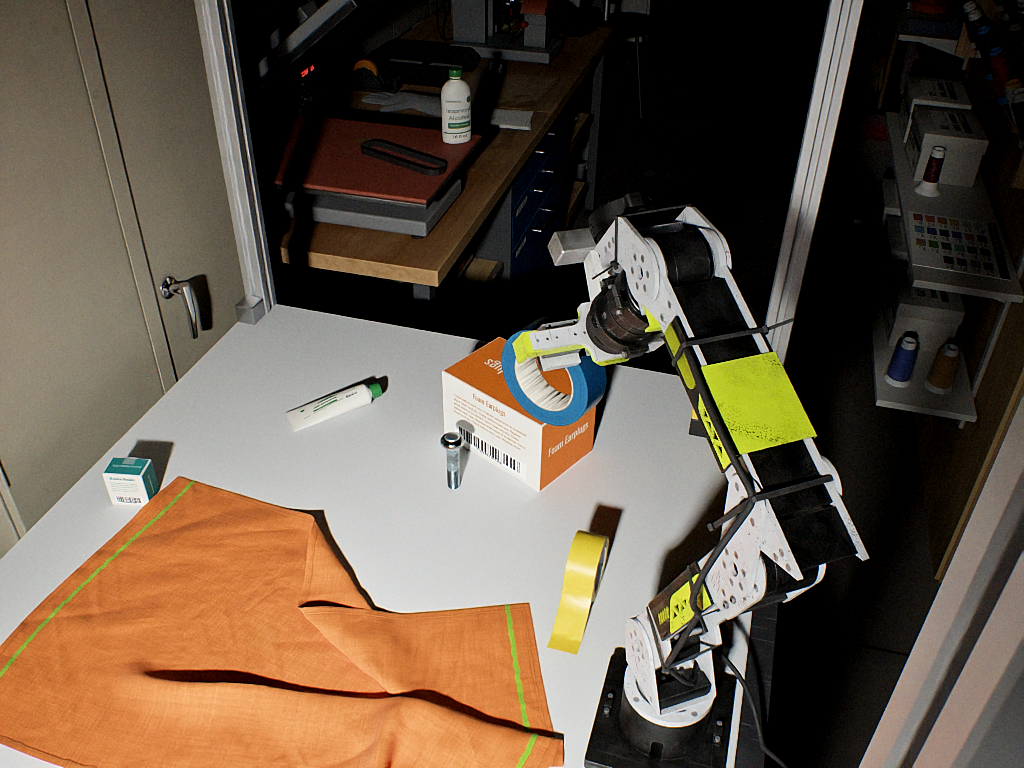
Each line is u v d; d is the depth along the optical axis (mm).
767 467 650
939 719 155
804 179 1232
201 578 1147
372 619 1086
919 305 2317
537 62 3164
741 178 4428
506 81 3036
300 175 2040
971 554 155
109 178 1358
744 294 3519
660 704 895
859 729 1985
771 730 1984
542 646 1071
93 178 1328
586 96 4433
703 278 731
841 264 3729
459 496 1278
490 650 1064
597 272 874
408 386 1488
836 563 2388
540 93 2940
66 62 1231
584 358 956
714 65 5926
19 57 1149
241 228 1571
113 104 1340
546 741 955
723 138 4859
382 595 1131
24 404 1270
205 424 1401
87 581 1139
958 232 2204
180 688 986
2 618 1090
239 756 947
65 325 1325
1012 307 2075
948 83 2739
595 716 977
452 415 1348
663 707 901
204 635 1075
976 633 157
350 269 2037
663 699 894
